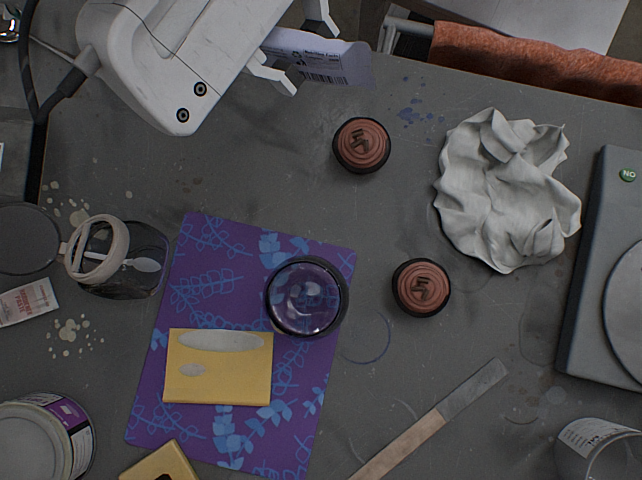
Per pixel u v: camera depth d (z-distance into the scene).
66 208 0.684
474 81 0.690
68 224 0.682
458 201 0.649
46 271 0.678
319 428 0.660
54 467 0.602
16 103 0.694
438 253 0.674
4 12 0.698
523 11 0.887
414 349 0.666
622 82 0.720
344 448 0.658
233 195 0.683
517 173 0.641
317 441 0.659
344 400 0.662
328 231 0.678
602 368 0.617
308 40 0.373
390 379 0.663
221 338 0.661
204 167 0.686
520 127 0.618
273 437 0.658
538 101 0.687
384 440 0.658
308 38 0.373
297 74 0.381
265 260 0.674
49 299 0.672
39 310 0.669
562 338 0.647
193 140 0.688
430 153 0.684
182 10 0.312
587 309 0.622
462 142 0.653
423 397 0.661
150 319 0.672
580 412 0.658
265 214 0.680
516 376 0.662
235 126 0.689
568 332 0.635
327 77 0.398
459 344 0.666
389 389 0.663
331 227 0.678
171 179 0.685
